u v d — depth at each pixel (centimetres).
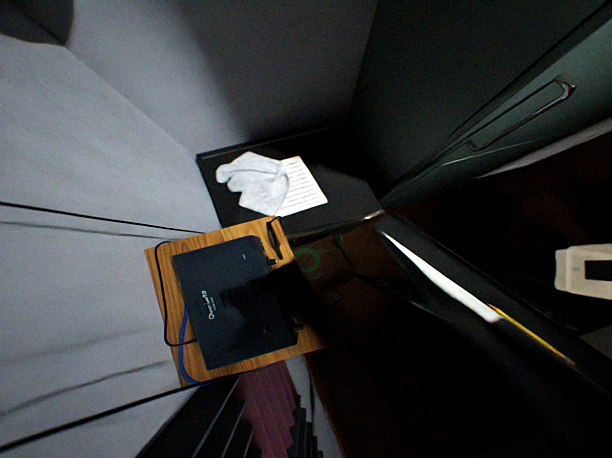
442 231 132.2
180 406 28.0
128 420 21.7
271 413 40.6
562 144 102.7
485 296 32.8
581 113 45.4
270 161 70.4
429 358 115.3
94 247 26.4
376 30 47.0
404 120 51.2
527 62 26.1
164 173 51.9
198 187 69.5
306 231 68.8
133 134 46.4
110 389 21.4
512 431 106.9
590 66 27.1
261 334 26.1
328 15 44.3
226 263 28.2
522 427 107.3
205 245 33.7
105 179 33.1
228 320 26.5
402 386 112.3
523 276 66.8
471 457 100.5
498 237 130.9
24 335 17.4
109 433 19.8
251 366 29.5
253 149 76.5
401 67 45.0
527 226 132.3
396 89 49.2
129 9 35.2
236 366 29.5
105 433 19.5
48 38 34.9
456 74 34.8
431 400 110.6
